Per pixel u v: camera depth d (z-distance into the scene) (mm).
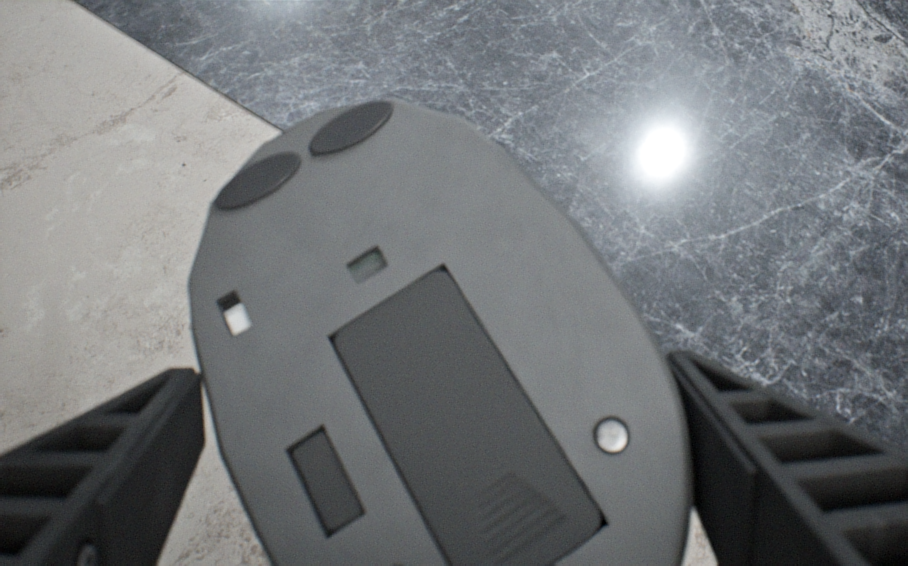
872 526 79
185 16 468
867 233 420
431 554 104
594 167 429
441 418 115
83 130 406
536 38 491
